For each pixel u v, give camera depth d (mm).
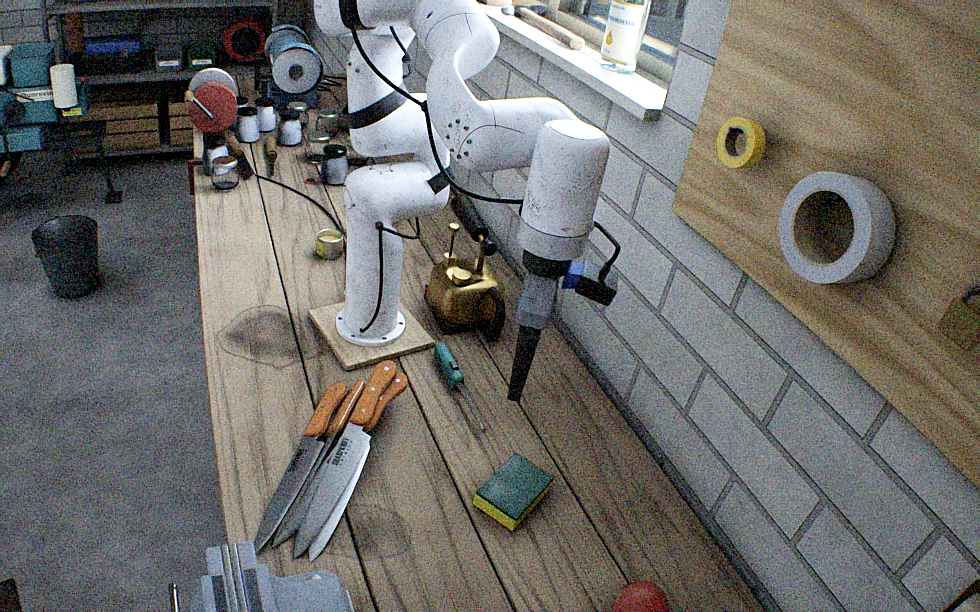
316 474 882
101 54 3152
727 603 811
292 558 792
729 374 876
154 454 1928
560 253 675
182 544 1688
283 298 1244
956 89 511
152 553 1644
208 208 1492
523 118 659
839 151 650
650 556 867
